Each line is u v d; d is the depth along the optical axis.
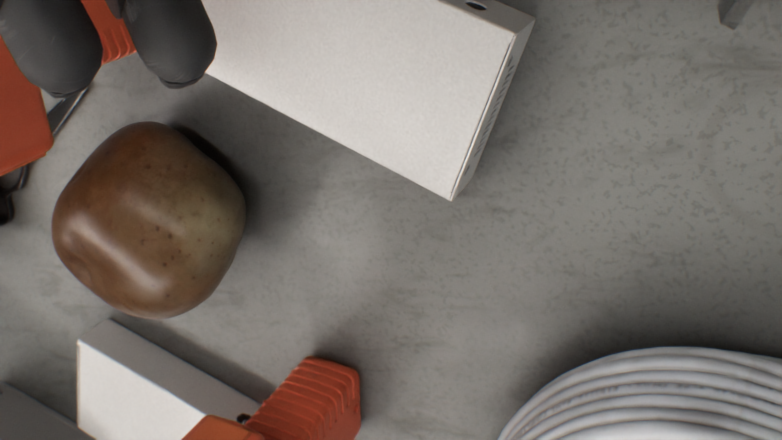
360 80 0.293
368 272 0.354
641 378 0.275
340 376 0.368
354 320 0.368
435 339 0.349
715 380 0.263
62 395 0.511
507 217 0.311
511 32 0.259
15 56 0.170
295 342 0.392
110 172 0.324
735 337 0.283
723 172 0.266
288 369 0.401
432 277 0.338
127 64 0.381
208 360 0.429
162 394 0.419
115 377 0.434
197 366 0.435
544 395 0.301
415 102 0.285
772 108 0.252
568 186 0.294
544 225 0.304
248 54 0.313
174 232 0.318
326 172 0.346
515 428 0.307
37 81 0.171
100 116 0.403
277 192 0.363
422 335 0.352
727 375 0.264
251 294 0.395
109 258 0.324
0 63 0.288
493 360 0.338
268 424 0.340
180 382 0.423
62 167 0.432
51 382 0.512
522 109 0.292
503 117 0.297
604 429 0.264
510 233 0.313
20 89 0.293
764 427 0.245
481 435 0.355
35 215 0.458
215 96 0.361
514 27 0.262
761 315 0.276
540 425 0.287
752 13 0.245
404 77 0.284
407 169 0.296
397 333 0.358
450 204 0.321
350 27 0.287
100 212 0.320
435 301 0.342
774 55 0.246
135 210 0.316
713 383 0.263
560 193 0.296
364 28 0.284
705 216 0.274
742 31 0.248
